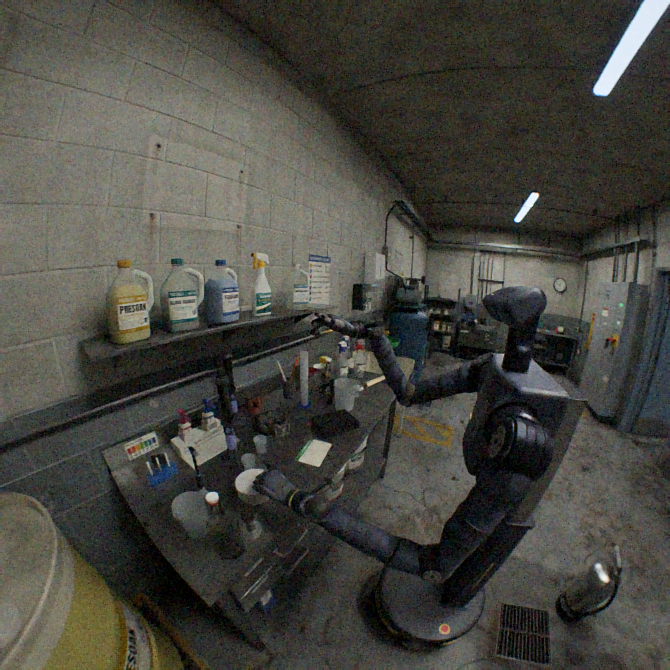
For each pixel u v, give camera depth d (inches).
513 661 17.46
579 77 24.29
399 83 46.32
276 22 26.98
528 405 16.28
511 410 16.18
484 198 123.92
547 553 37.65
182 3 16.16
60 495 18.46
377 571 42.71
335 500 54.40
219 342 43.17
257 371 53.05
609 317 91.28
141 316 23.10
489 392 21.23
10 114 8.07
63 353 20.39
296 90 44.95
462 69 36.52
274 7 23.13
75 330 21.60
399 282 118.11
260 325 51.99
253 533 21.49
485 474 14.53
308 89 48.20
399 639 24.96
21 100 8.31
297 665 22.06
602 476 55.87
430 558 15.63
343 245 77.96
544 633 20.12
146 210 27.20
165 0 14.09
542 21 16.48
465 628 22.12
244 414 46.34
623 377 80.45
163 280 31.92
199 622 26.67
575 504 49.22
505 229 177.72
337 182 68.71
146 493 23.85
